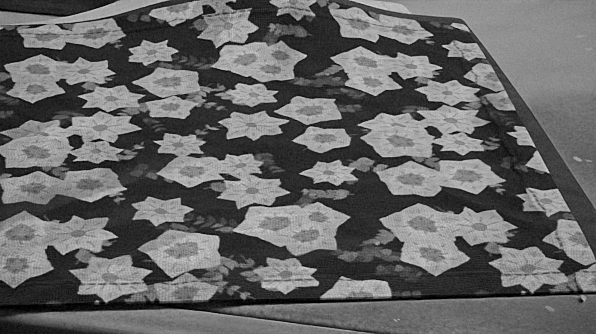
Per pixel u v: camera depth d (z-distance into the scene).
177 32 0.582
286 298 0.430
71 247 0.446
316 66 0.564
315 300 0.434
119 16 0.595
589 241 0.462
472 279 0.441
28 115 0.525
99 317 0.424
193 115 0.528
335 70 0.561
